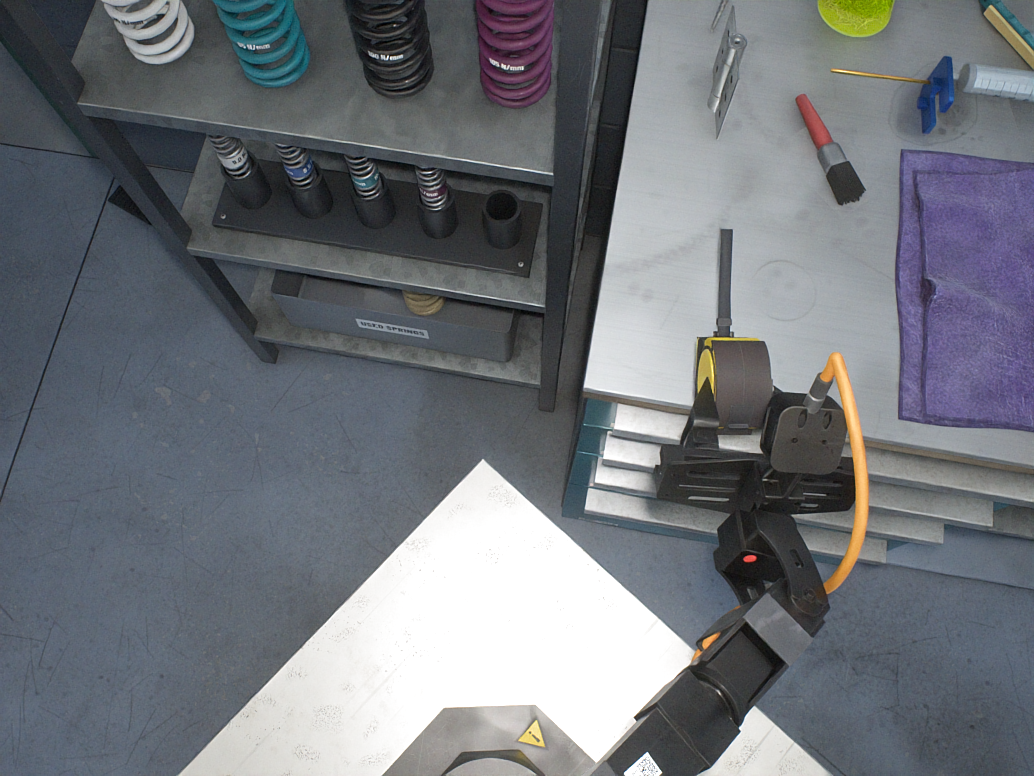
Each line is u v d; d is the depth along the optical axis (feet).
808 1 3.326
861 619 5.515
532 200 4.480
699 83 3.217
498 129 3.239
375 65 3.125
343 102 3.279
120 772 5.272
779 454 1.922
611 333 2.930
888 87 3.210
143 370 6.034
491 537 2.920
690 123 3.166
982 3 3.317
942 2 3.324
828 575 5.597
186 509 5.748
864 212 3.057
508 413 5.928
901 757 5.270
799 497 2.034
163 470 5.826
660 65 3.241
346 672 2.795
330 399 5.964
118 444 5.880
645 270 2.996
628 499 4.485
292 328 5.553
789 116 3.174
